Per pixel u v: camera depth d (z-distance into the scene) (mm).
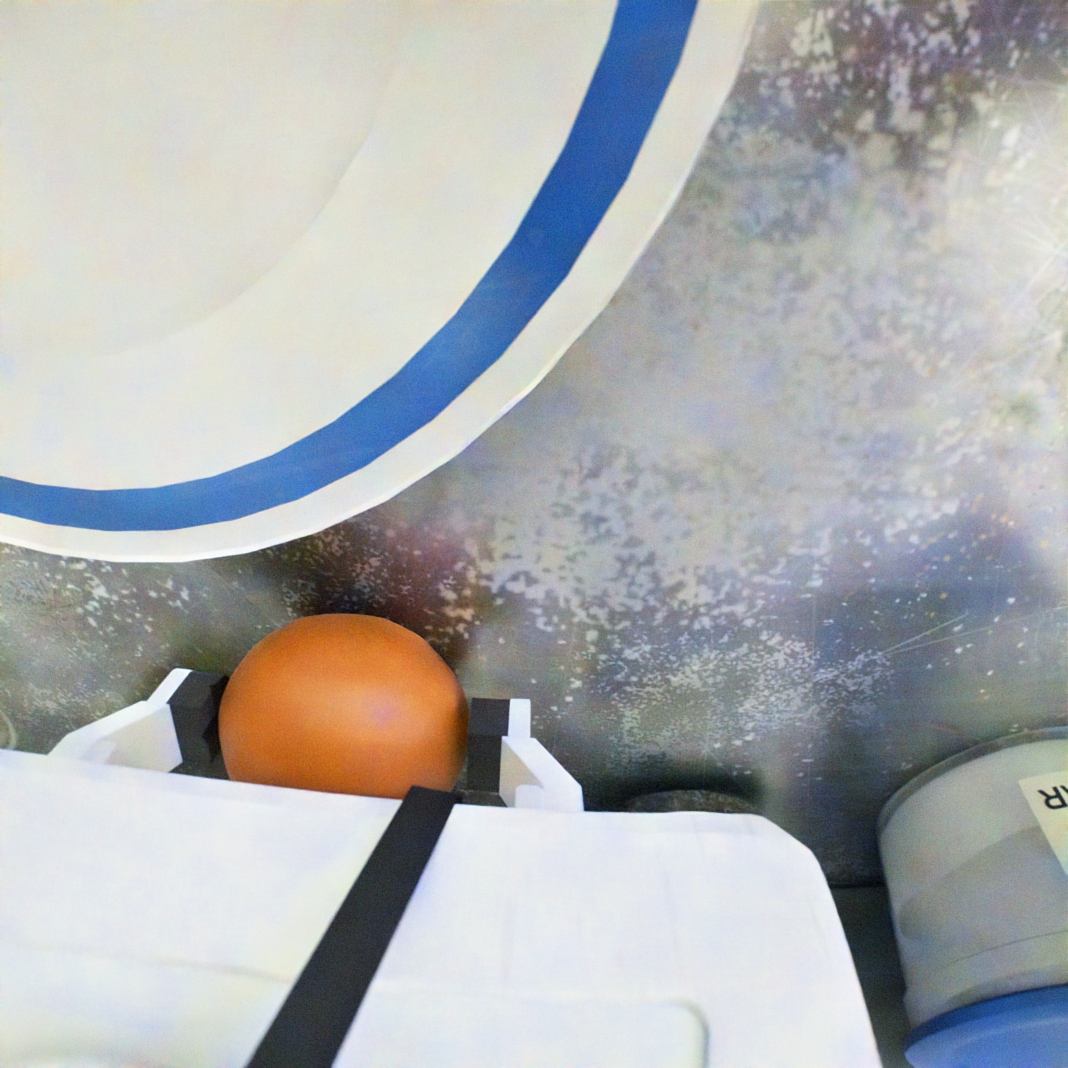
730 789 227
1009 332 119
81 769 114
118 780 113
